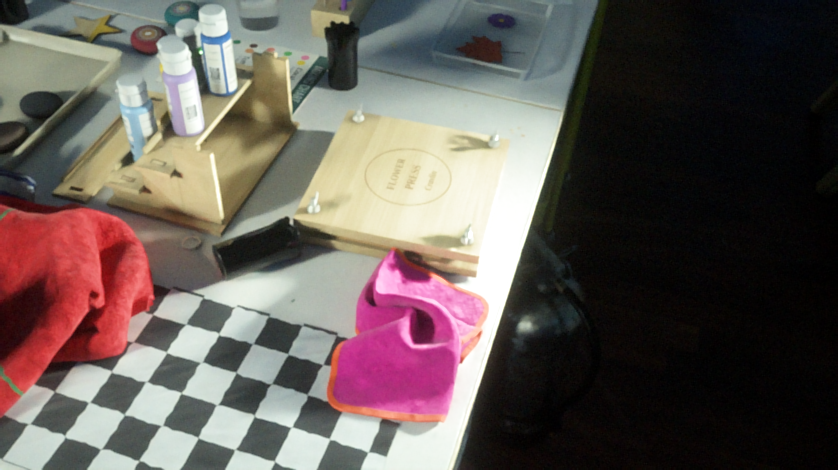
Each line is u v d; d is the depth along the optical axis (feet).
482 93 3.576
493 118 3.441
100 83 3.457
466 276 2.784
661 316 6.408
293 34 3.840
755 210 7.367
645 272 6.743
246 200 2.995
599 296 6.527
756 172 7.760
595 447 5.539
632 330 6.291
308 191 2.872
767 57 9.263
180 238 2.847
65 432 2.281
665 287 6.632
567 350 4.799
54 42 3.612
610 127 8.161
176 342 2.522
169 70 2.679
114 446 2.257
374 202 2.848
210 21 2.829
